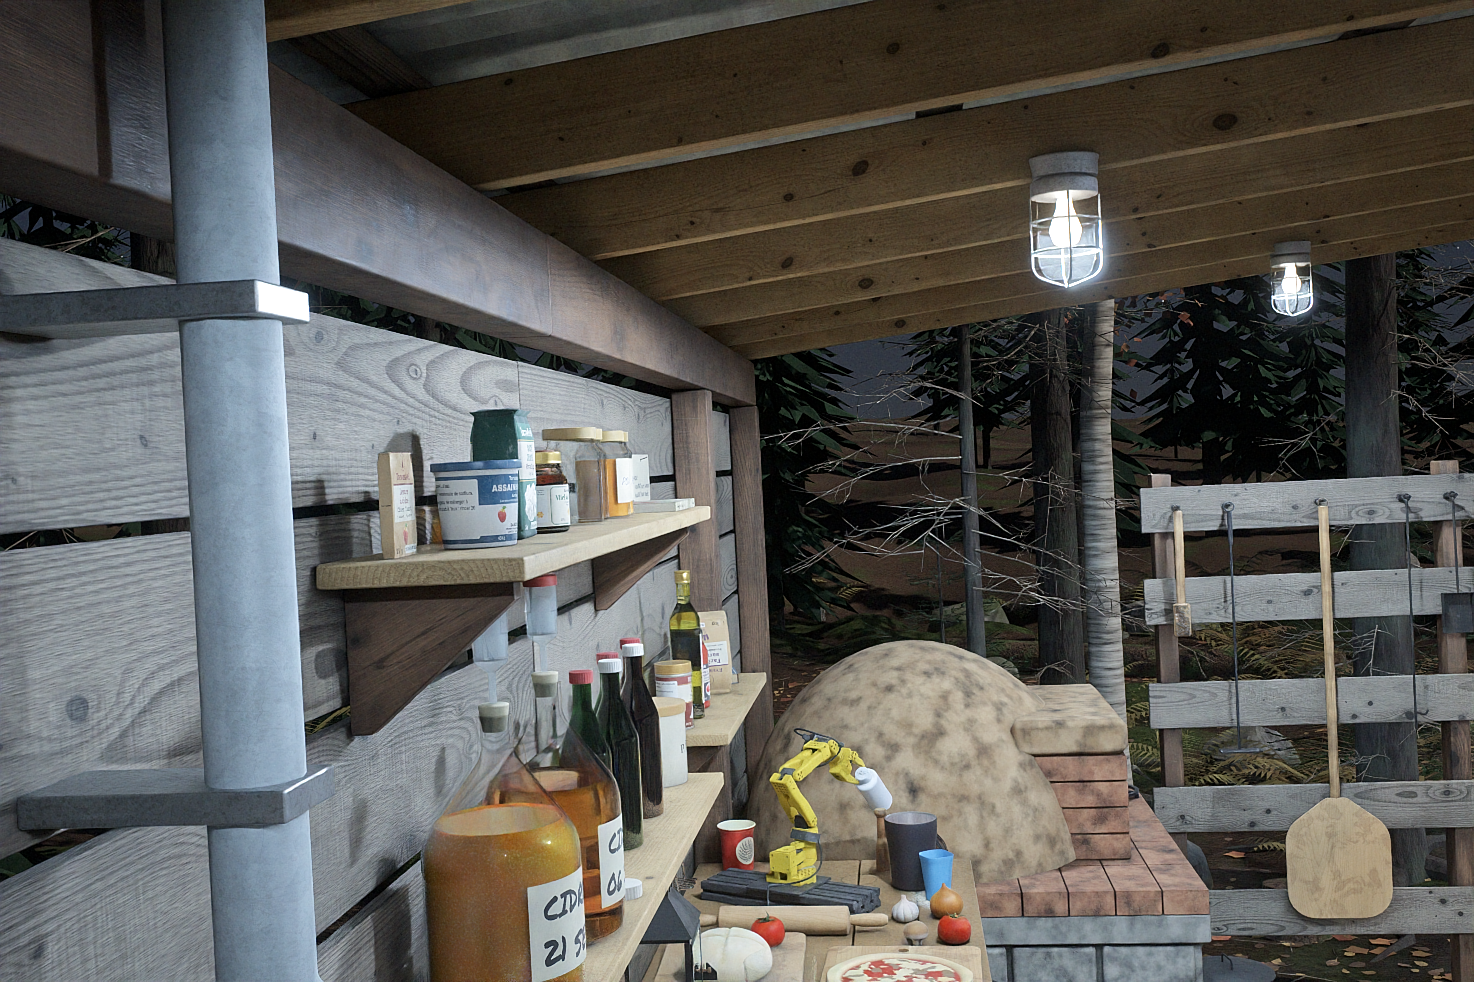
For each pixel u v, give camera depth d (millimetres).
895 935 2904
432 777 1637
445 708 1693
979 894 3518
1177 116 2138
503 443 1606
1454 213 3816
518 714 2008
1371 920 4387
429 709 1637
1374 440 5660
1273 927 4421
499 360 1993
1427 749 7600
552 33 1642
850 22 1592
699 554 3482
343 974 1358
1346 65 2109
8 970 862
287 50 1541
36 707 900
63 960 917
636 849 2093
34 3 787
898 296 3987
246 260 866
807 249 2808
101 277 997
